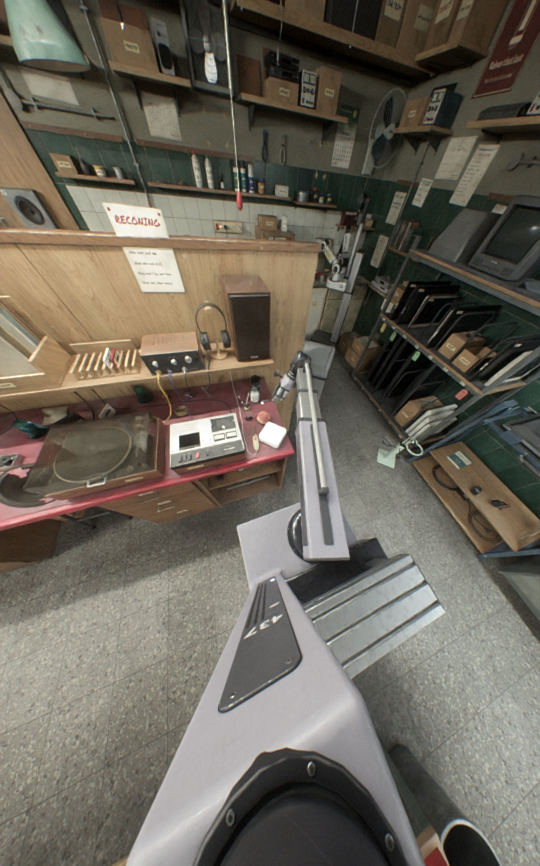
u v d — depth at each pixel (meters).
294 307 1.054
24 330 0.717
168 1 1.278
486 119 1.302
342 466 1.971
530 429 1.224
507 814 0.937
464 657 1.240
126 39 1.237
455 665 1.216
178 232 2.134
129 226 0.653
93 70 1.382
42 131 1.494
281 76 1.496
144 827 0.053
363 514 1.709
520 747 1.055
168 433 1.043
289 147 1.909
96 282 0.739
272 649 0.116
